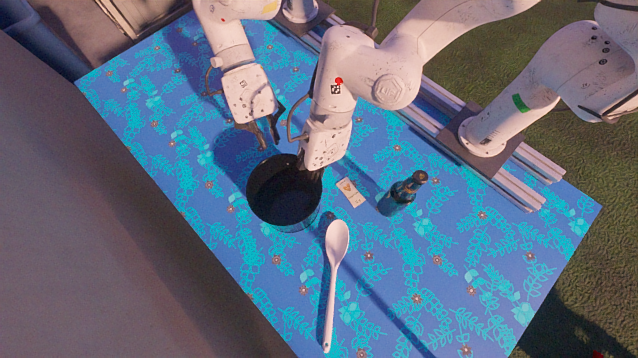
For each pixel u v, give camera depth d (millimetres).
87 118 1219
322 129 418
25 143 621
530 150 667
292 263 613
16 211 438
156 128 755
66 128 908
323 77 357
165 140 740
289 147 726
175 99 792
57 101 1052
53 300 369
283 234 638
